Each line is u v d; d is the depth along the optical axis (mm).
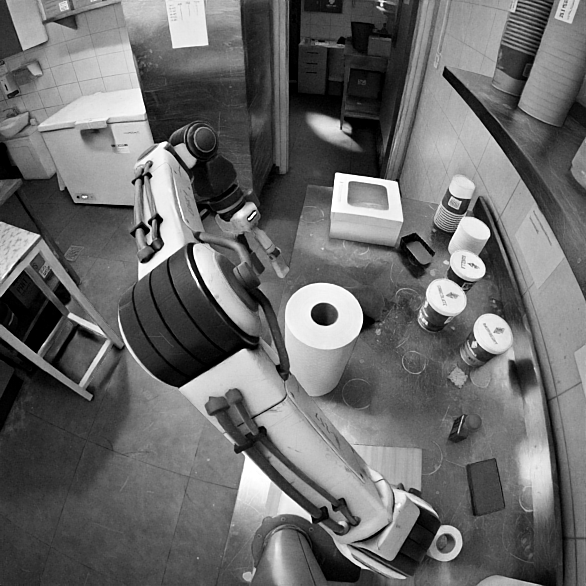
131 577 933
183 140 315
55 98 2314
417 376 658
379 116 3021
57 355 1616
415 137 2043
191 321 140
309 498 176
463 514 463
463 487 497
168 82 1538
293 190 2579
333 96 4132
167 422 1418
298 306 505
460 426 532
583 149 268
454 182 848
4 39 1535
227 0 1154
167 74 1499
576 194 275
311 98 4050
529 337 630
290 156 2945
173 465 1286
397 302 786
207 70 1465
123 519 1100
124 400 1476
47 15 1470
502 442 545
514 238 785
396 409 613
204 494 1209
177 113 1697
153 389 1525
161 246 185
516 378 637
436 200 1539
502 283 787
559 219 260
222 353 152
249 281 165
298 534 285
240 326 149
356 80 3440
